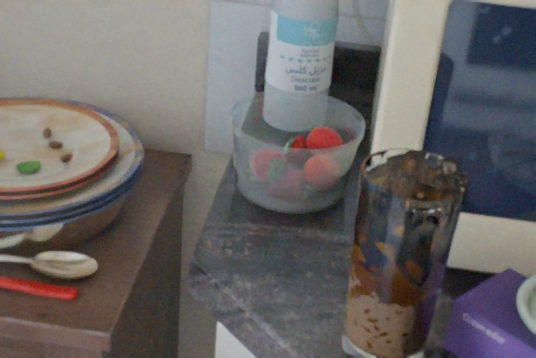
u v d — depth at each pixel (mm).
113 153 904
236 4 989
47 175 878
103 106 1085
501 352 604
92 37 1042
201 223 1150
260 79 1008
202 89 1055
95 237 906
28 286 815
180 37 1026
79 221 860
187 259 1182
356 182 848
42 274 845
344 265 725
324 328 652
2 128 957
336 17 876
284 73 890
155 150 1079
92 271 846
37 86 1084
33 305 803
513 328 600
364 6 970
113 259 875
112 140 930
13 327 788
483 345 614
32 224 830
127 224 932
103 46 1046
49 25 1042
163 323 1093
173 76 1052
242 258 722
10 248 850
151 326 1018
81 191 873
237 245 738
